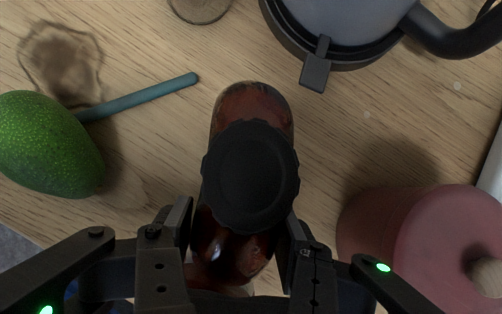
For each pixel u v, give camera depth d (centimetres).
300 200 30.5
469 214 19.2
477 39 22.1
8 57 28.9
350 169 31.1
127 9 30.1
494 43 21.6
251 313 7.4
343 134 31.3
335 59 29.4
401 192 23.6
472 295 18.7
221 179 8.8
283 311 7.6
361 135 31.4
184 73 30.2
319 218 30.5
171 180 29.5
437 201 19.3
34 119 22.5
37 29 29.2
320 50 27.3
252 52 30.9
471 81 32.9
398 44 32.4
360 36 26.8
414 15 25.8
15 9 29.2
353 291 10.2
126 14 30.1
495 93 33.0
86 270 9.3
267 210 8.8
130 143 29.4
